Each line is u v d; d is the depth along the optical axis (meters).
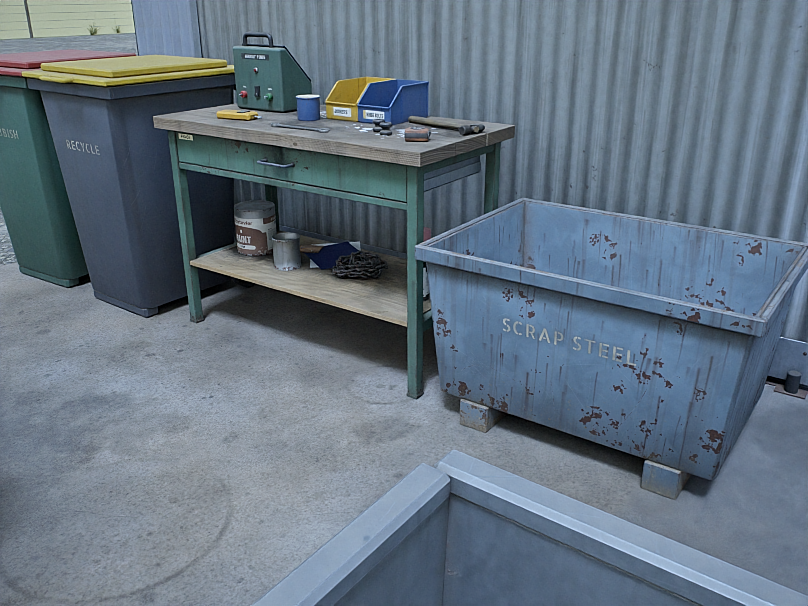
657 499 2.103
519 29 2.856
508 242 2.709
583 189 2.907
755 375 2.106
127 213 3.054
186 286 3.368
